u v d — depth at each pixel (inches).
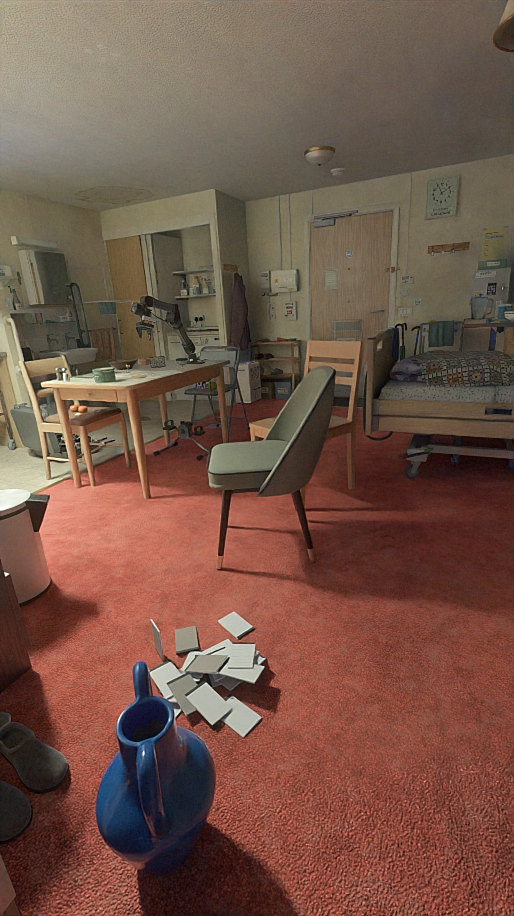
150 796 27.46
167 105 106.53
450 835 36.32
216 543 84.62
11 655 53.75
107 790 33.13
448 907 32.02
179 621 63.61
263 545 82.92
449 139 139.75
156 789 27.74
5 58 84.10
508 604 63.22
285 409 84.50
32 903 33.56
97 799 33.61
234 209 195.59
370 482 109.48
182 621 63.57
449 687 50.21
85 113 108.21
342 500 100.23
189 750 35.28
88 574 76.72
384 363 116.93
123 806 31.81
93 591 71.82
